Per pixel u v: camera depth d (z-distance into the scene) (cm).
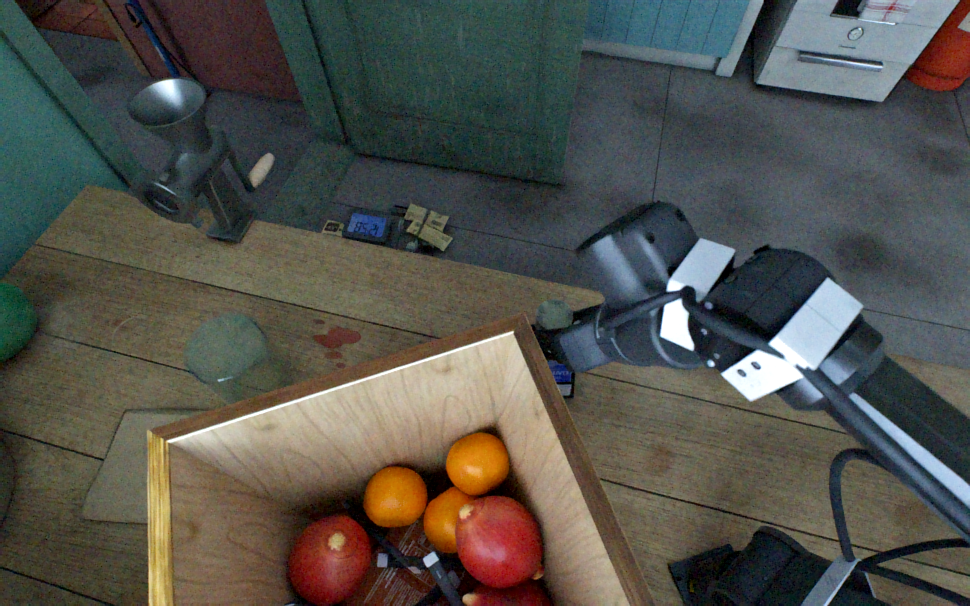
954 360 157.5
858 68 199.2
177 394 71.2
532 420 40.9
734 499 63.3
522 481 46.6
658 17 213.6
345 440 44.2
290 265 82.3
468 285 79.9
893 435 24.1
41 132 91.2
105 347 75.1
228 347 74.8
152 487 35.3
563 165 186.5
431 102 176.6
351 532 44.4
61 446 67.7
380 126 190.4
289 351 74.4
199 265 82.5
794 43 199.9
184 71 226.2
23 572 60.0
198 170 72.7
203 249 84.1
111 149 103.7
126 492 63.4
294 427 40.4
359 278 80.8
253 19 194.7
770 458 65.8
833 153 203.8
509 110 172.2
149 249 84.2
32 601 58.5
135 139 212.3
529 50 152.8
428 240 181.0
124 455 66.3
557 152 182.1
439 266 81.8
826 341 24.2
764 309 25.4
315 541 43.3
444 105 176.4
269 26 195.5
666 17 212.8
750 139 208.4
